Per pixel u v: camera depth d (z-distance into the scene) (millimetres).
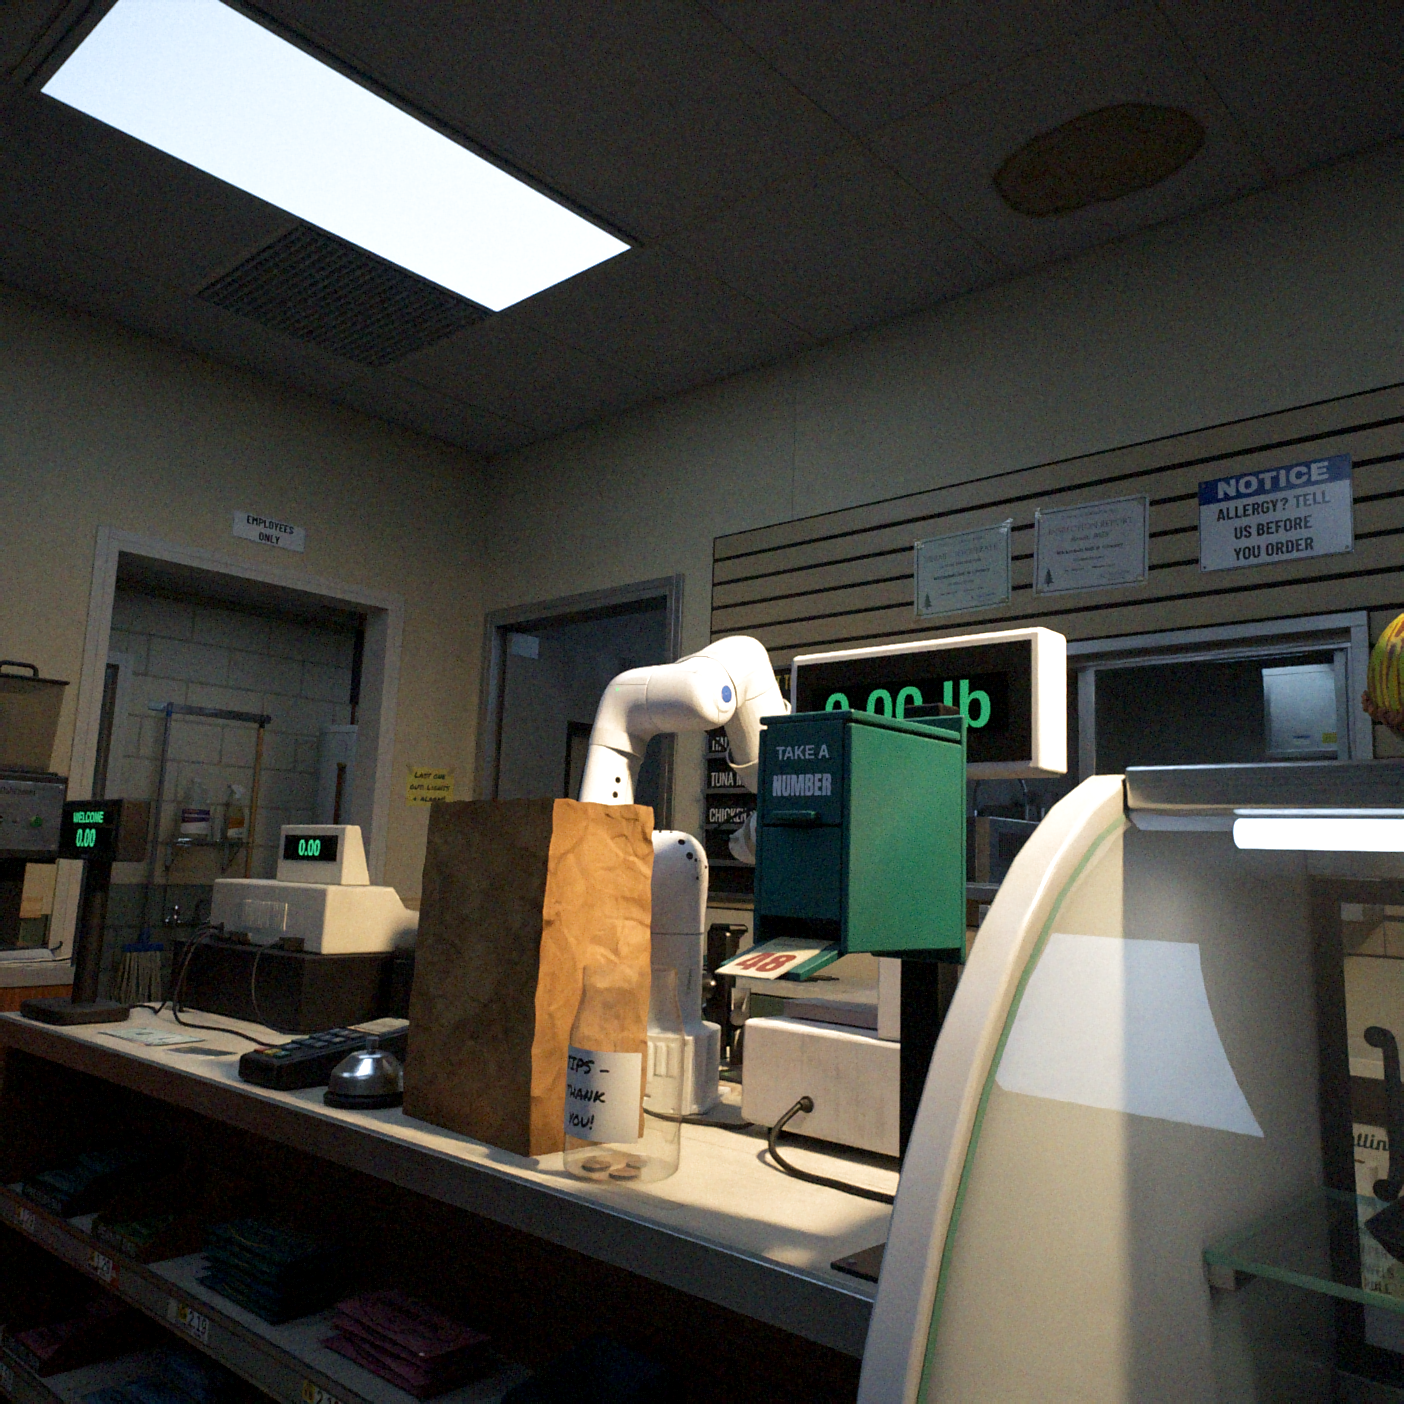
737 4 2099
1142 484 2690
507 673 4291
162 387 3559
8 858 2871
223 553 3649
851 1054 1012
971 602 2951
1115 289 2801
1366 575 2354
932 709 776
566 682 4495
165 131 2515
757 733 1385
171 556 3529
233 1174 1547
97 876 1714
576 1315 1105
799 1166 979
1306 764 671
